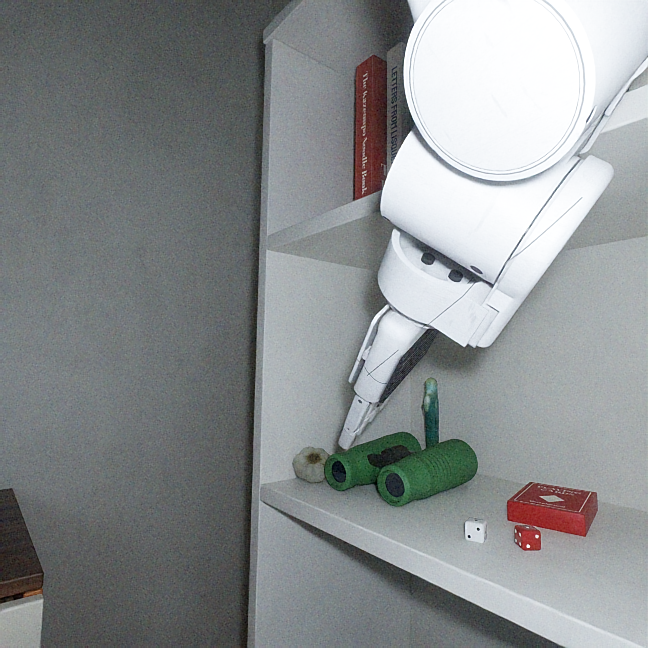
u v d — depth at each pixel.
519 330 0.596
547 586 0.308
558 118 0.164
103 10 0.953
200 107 1.077
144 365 0.962
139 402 0.952
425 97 0.194
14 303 0.827
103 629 0.885
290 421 0.587
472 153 0.197
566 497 0.452
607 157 0.308
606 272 0.519
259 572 0.547
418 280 0.270
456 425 0.661
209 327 1.058
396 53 0.549
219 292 1.079
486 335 0.263
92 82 0.931
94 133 0.928
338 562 0.623
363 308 0.680
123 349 0.938
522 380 0.588
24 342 0.833
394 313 0.309
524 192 0.214
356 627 0.635
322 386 0.623
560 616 0.275
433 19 0.169
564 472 0.540
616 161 0.314
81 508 0.874
